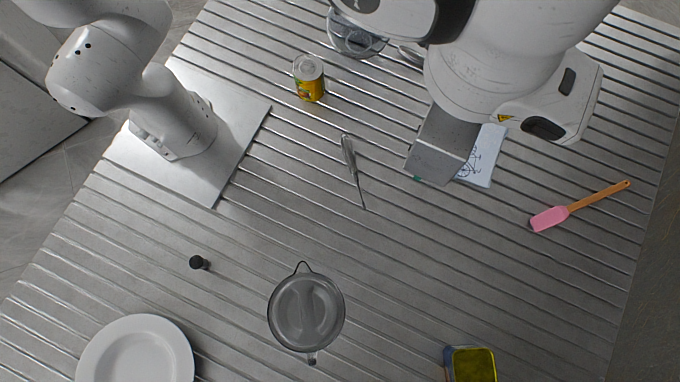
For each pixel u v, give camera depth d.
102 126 1.749
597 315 0.886
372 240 0.922
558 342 0.869
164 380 0.833
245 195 0.946
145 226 0.924
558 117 0.270
